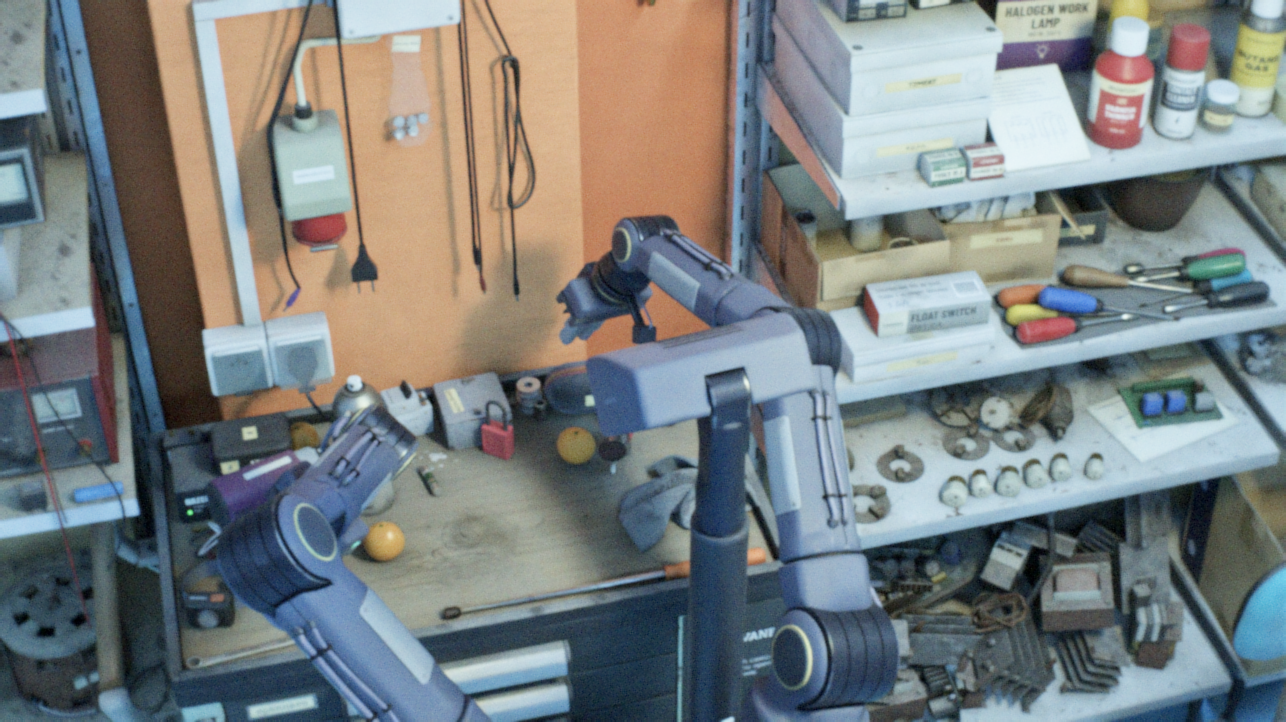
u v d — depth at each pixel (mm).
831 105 2425
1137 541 3157
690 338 1571
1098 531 3245
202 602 2280
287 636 2282
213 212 2411
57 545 2928
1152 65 2460
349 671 1741
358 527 2083
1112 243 2878
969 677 3154
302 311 2543
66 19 2376
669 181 2838
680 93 2746
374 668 1746
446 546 2412
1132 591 3169
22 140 2152
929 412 3013
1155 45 2634
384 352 2622
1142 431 2966
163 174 2607
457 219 2516
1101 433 2969
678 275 2196
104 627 2366
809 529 1992
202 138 2340
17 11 2168
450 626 2276
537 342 2681
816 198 2858
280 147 2302
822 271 2624
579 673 2386
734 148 2777
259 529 1699
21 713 2653
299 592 1713
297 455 2244
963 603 3366
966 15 2405
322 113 2352
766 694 2012
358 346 2604
